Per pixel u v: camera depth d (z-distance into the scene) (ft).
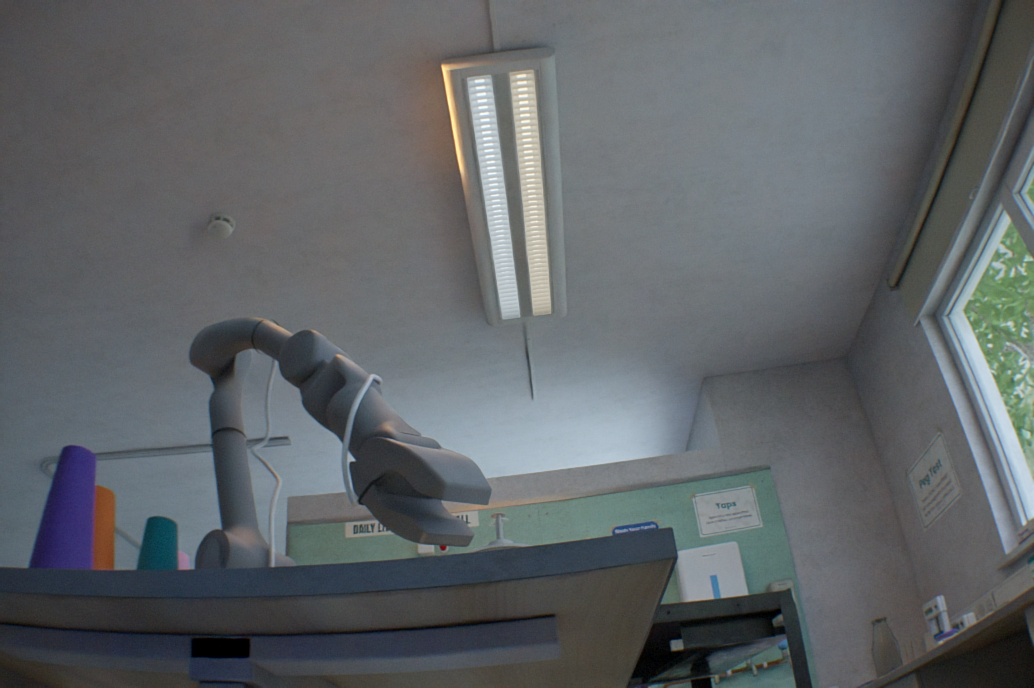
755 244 9.633
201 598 1.553
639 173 8.484
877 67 7.312
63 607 1.621
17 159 7.161
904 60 7.220
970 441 8.214
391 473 2.278
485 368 11.413
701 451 11.439
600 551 1.550
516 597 1.621
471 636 1.752
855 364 11.742
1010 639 6.358
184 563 2.975
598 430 13.313
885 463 10.809
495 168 8.011
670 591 10.115
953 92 7.511
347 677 2.292
